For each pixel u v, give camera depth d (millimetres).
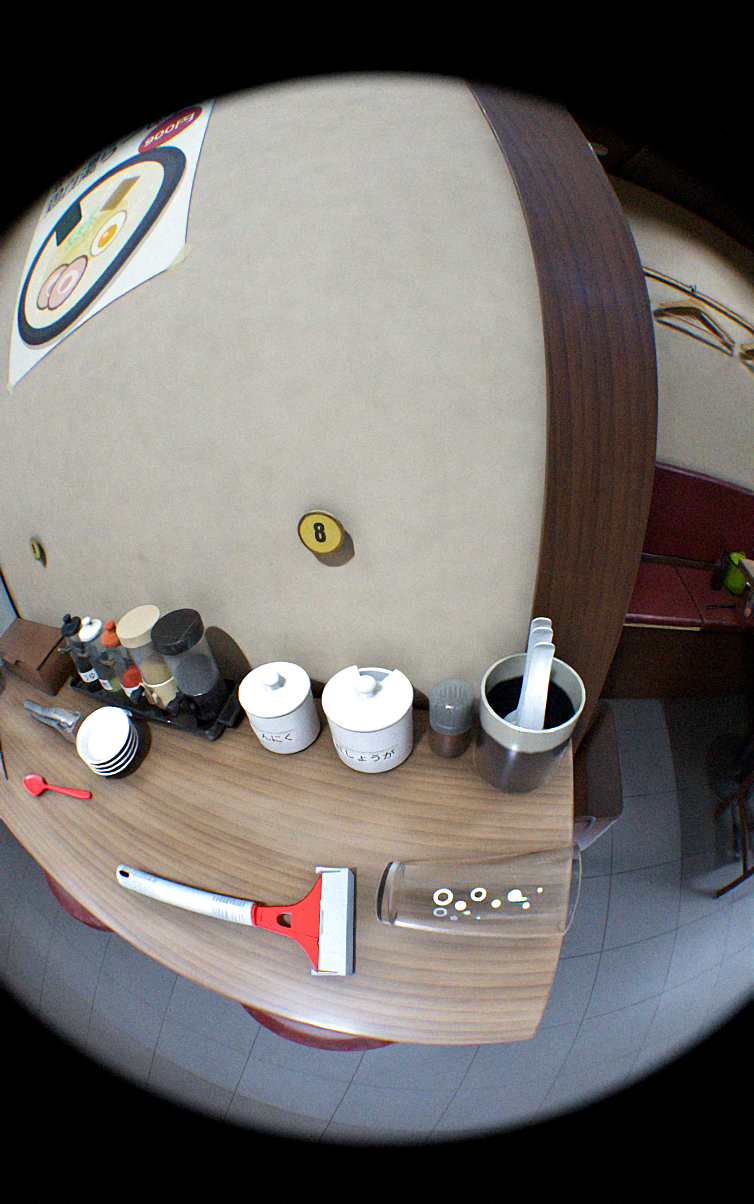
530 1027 141
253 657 493
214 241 204
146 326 265
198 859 314
